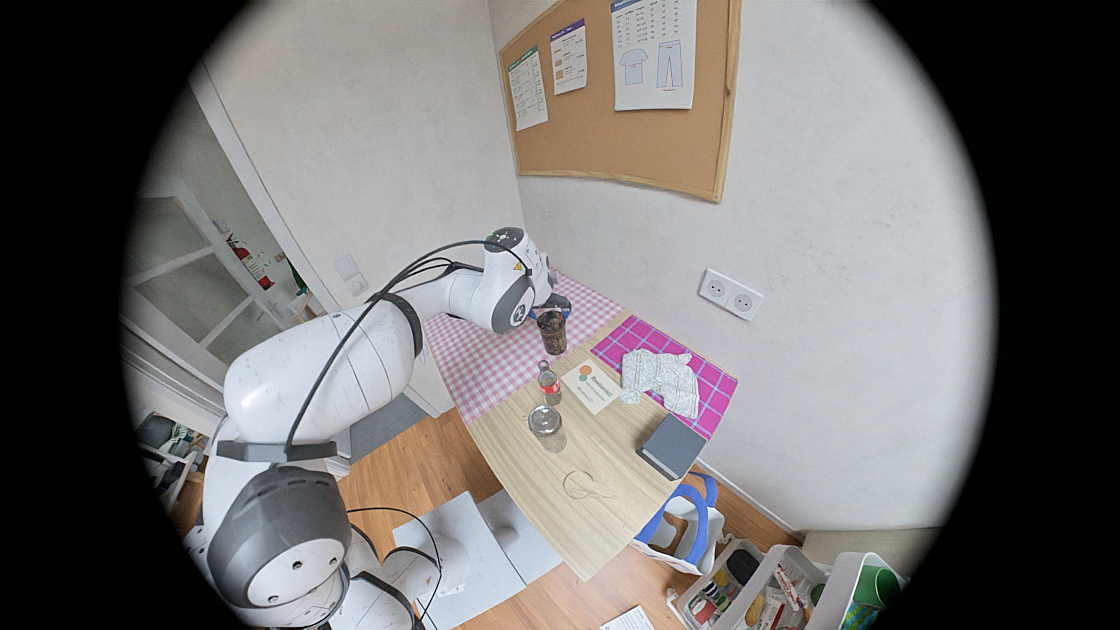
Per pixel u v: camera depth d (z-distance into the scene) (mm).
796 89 136
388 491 868
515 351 733
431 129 580
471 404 592
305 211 415
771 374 433
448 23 349
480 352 743
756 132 231
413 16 275
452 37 392
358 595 100
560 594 517
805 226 246
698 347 634
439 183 726
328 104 300
